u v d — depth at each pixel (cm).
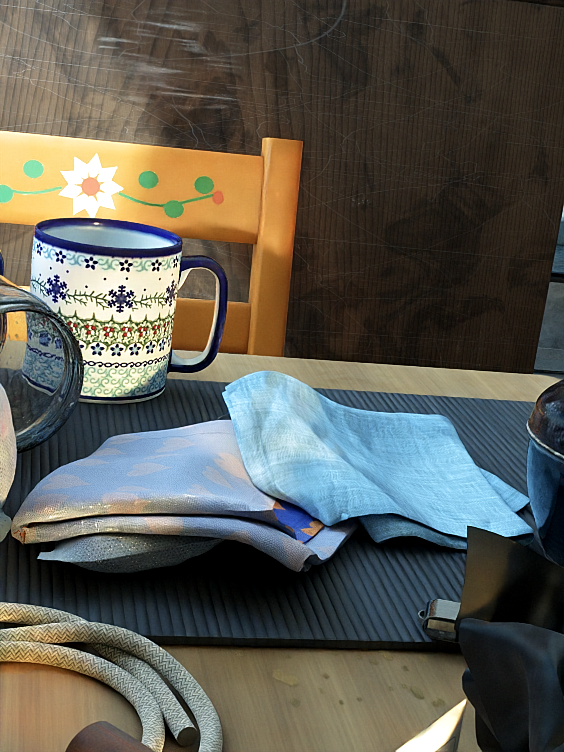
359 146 159.3
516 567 53.8
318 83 156.3
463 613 51.7
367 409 84.7
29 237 156.6
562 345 405.5
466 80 158.8
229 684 50.7
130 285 77.3
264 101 155.9
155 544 56.3
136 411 78.8
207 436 69.1
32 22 149.4
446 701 51.5
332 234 162.0
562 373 393.1
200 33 152.5
